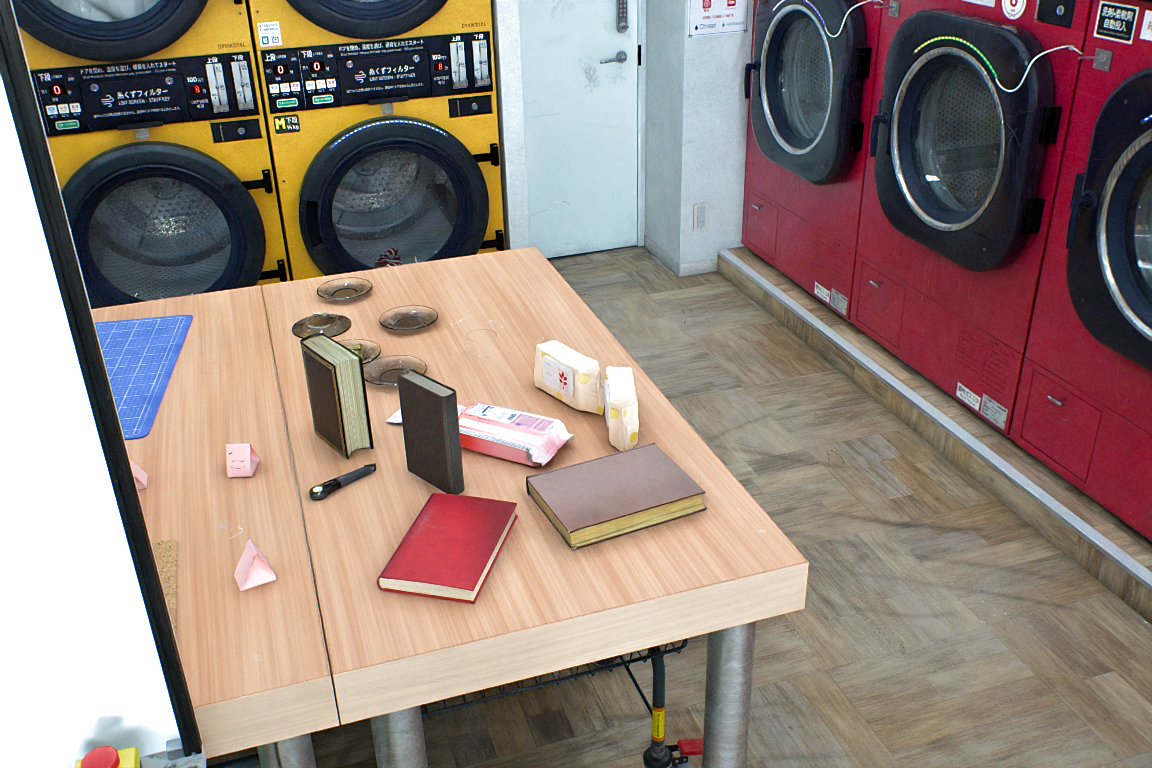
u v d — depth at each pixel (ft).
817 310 13.657
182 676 4.122
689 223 15.321
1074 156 9.171
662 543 5.697
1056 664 8.369
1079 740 7.684
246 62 11.726
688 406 12.205
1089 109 8.923
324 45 11.919
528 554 5.647
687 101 14.485
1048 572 9.374
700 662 8.510
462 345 7.934
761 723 7.920
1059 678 8.234
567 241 16.385
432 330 8.186
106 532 3.826
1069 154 9.222
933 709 7.991
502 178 13.465
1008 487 10.203
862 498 10.468
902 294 11.973
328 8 11.593
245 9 11.522
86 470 3.700
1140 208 8.739
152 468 6.528
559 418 6.922
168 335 8.231
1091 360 9.382
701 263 15.665
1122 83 8.266
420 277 9.153
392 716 5.303
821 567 9.532
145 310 8.699
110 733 4.208
